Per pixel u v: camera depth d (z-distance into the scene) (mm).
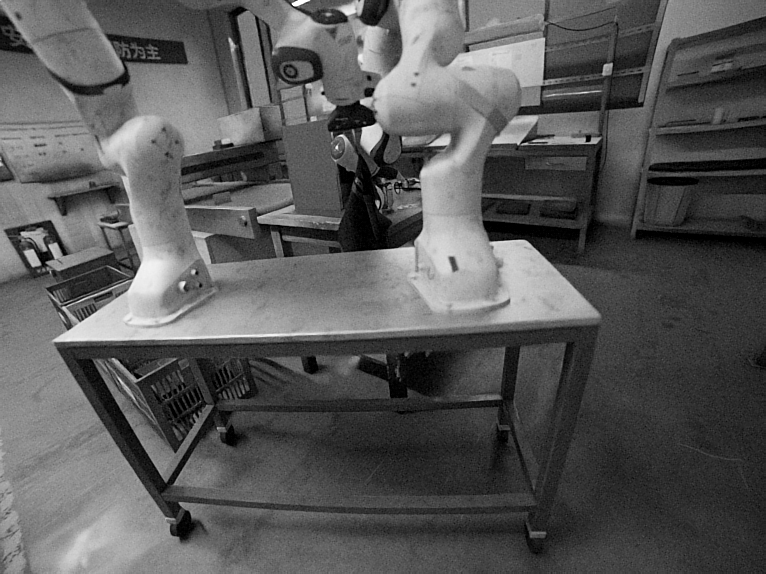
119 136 576
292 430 1298
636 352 1428
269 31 4488
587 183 2246
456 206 595
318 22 586
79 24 506
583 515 871
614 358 1416
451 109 530
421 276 696
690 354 1368
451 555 831
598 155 2760
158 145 571
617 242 2594
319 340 577
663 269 2092
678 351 1394
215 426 1349
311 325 596
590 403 1217
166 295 667
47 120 3709
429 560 827
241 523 968
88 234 4233
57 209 3923
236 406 1165
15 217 3639
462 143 563
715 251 2241
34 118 3624
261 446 1237
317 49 624
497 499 757
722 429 1044
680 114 2386
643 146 2588
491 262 584
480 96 519
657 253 2323
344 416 1339
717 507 851
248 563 864
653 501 878
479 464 1066
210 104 5226
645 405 1167
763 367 1254
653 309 1704
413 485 1032
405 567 819
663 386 1233
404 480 1052
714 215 2493
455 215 604
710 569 746
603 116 2625
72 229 4081
